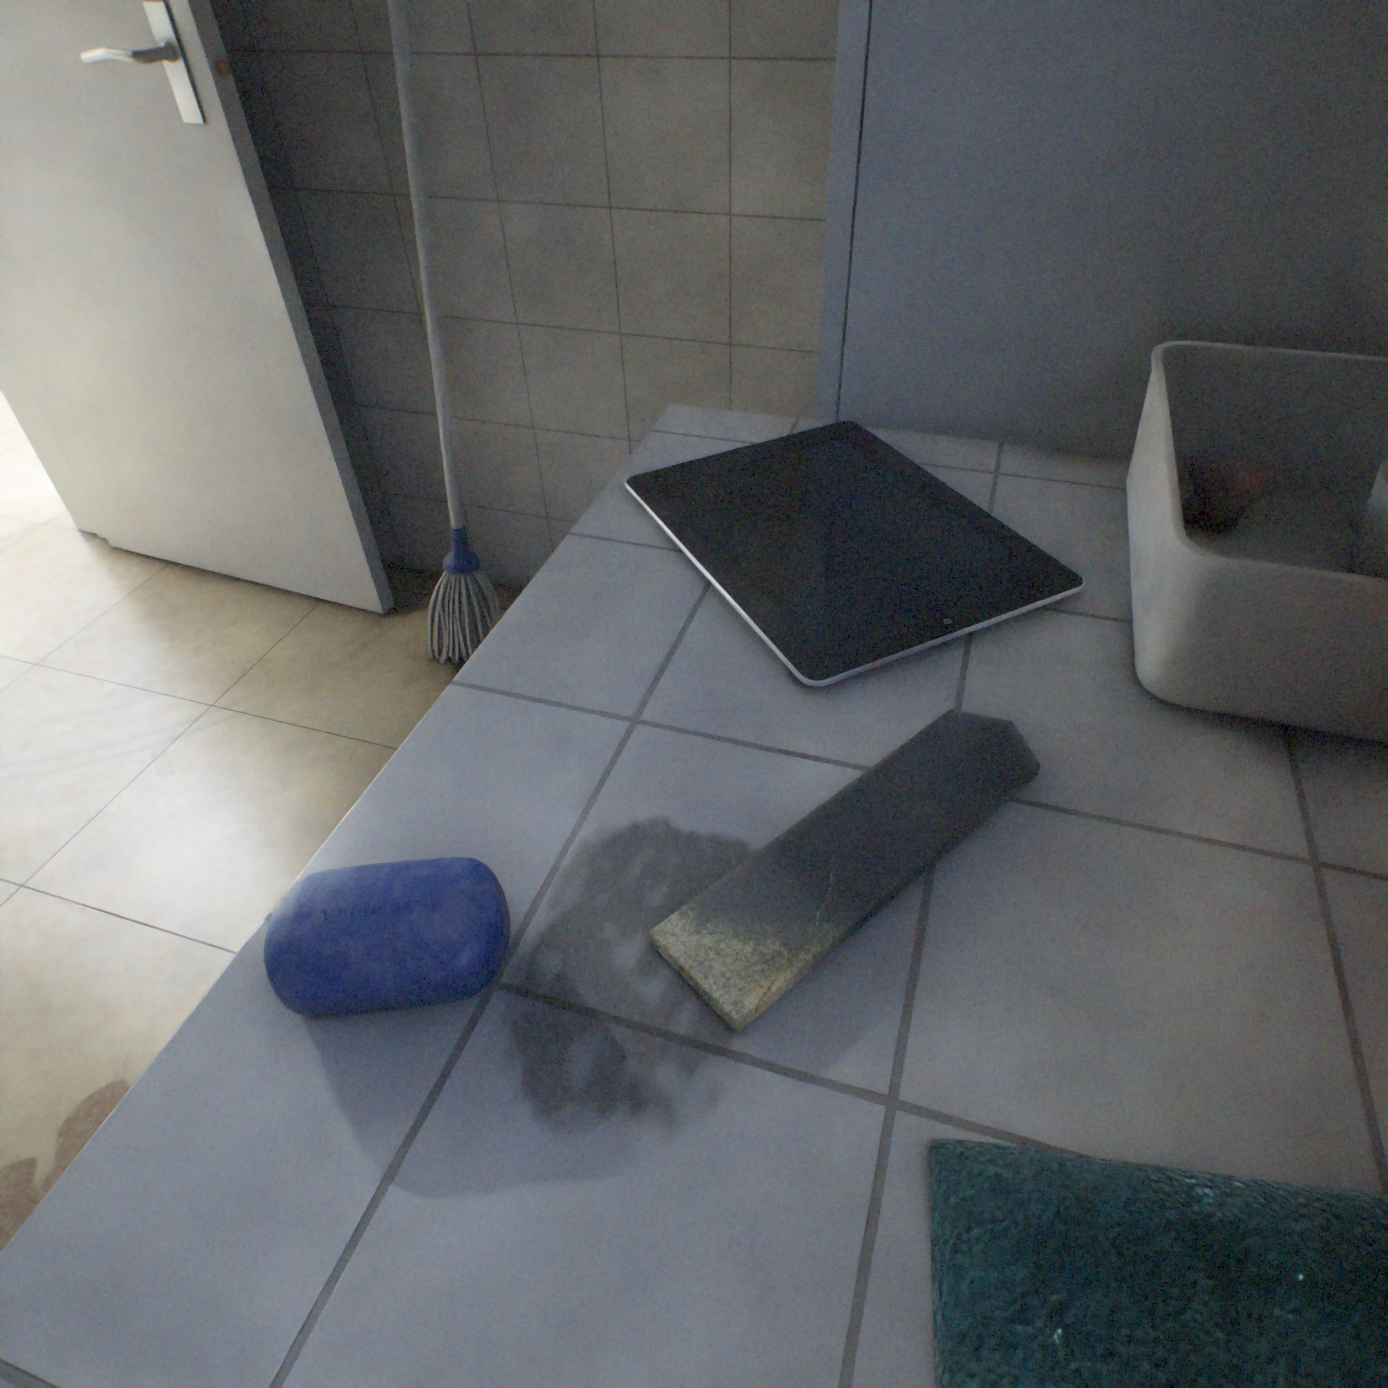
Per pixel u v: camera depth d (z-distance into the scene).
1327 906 0.359
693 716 0.450
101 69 1.396
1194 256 0.565
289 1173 0.294
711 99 1.312
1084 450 0.663
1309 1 0.477
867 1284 0.267
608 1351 0.256
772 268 1.437
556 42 1.327
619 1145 0.298
